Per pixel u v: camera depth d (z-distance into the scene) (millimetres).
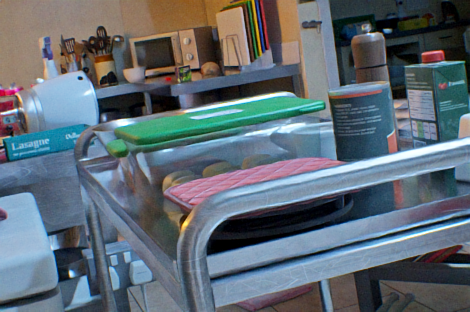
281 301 3150
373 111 914
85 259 1738
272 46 4189
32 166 1673
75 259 2253
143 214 936
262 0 4222
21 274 1039
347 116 920
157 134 875
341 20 6234
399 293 3043
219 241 759
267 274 661
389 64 6770
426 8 6823
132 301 3452
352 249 686
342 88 978
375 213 772
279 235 747
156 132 885
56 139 1718
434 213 719
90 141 1405
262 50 4021
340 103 923
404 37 6219
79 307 1828
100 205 1151
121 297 1803
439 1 6854
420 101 950
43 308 1057
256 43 4022
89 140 1402
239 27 4027
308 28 3818
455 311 2789
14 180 1665
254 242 736
